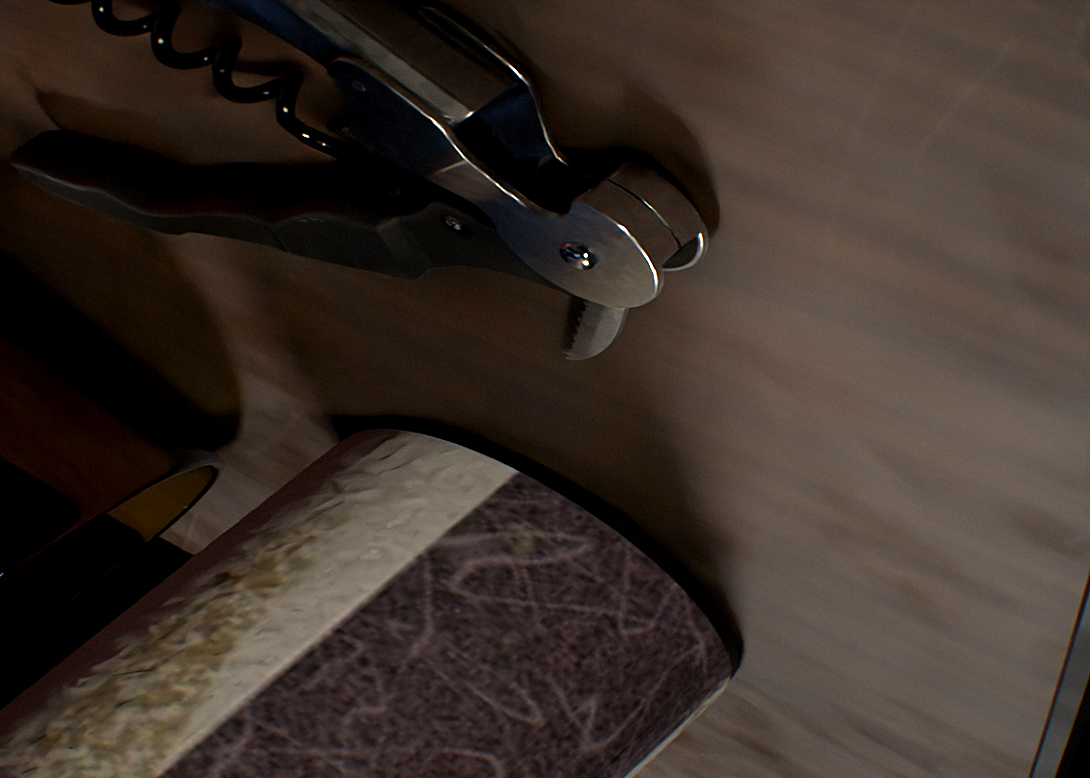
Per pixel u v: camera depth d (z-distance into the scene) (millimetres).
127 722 262
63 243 332
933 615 255
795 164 194
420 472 289
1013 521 225
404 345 284
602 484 283
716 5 181
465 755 267
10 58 283
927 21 166
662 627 285
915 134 179
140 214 273
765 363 229
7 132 307
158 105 267
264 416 342
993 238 185
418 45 202
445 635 271
